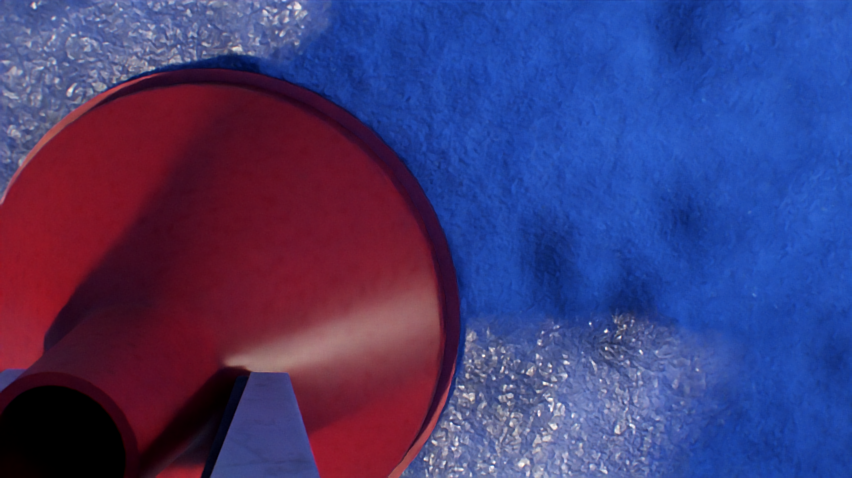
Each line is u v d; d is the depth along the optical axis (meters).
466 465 0.215
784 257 0.204
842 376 0.206
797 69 0.198
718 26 0.199
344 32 0.204
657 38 0.200
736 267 0.205
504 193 0.206
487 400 0.212
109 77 0.209
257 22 0.205
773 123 0.200
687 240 0.207
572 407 0.211
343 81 0.205
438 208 0.207
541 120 0.203
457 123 0.204
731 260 0.205
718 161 0.202
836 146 0.200
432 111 0.204
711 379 0.209
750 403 0.209
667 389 0.210
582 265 0.207
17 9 0.208
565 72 0.201
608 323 0.211
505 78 0.202
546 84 0.202
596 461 0.213
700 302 0.207
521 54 0.201
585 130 0.203
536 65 0.201
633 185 0.204
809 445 0.209
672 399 0.210
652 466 0.212
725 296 0.206
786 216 0.203
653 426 0.211
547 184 0.205
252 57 0.207
